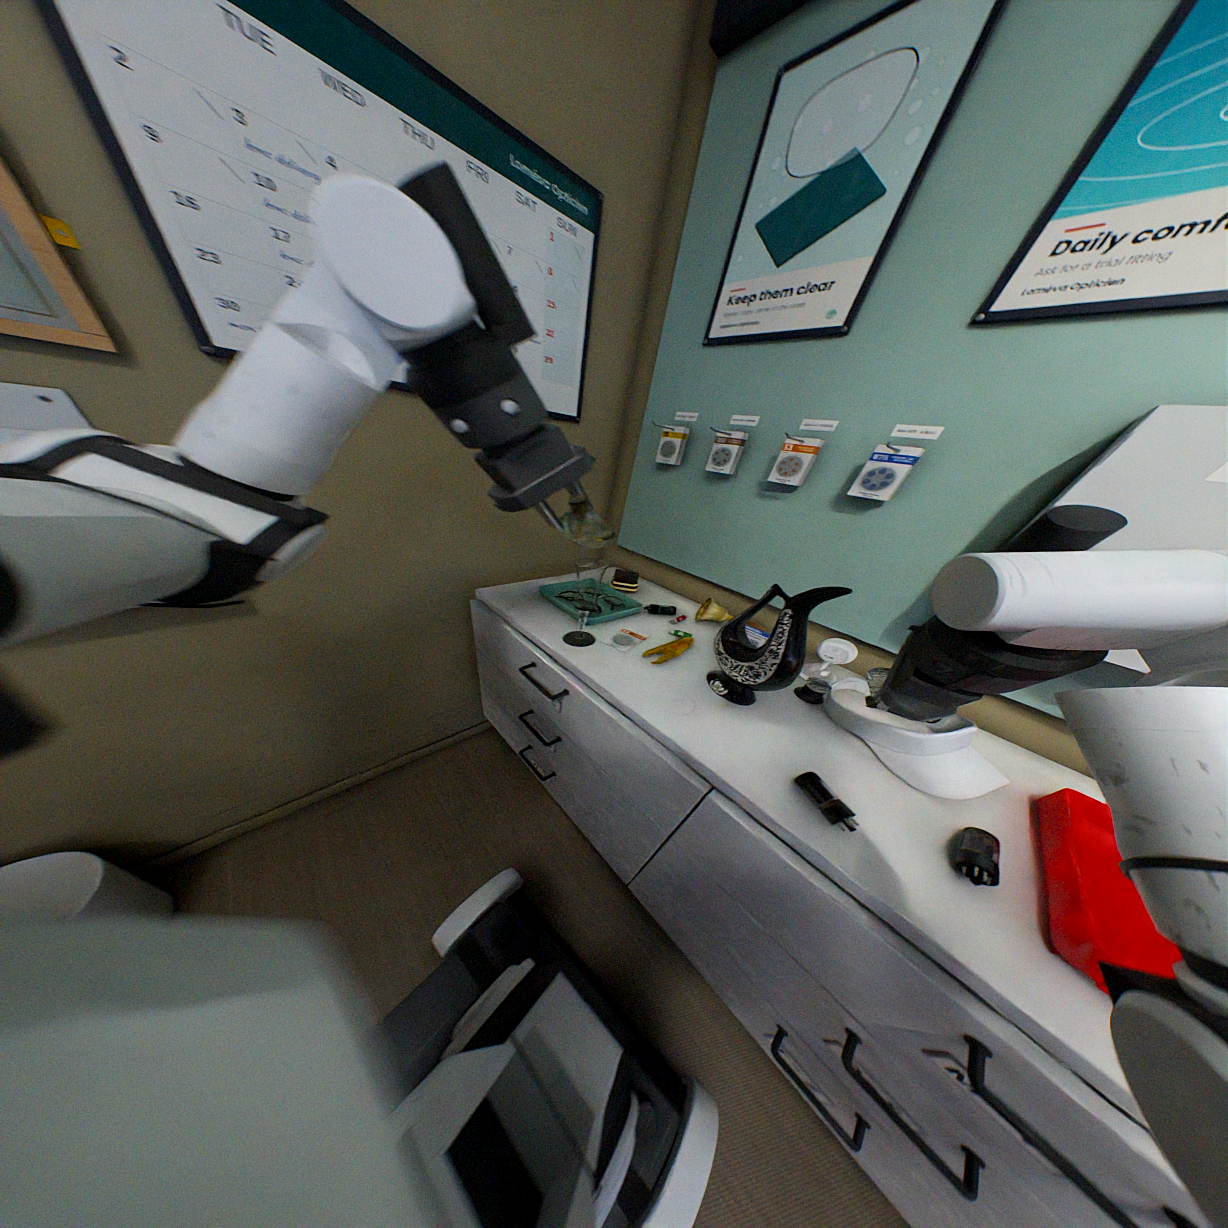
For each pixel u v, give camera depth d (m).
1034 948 0.307
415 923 0.811
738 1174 0.579
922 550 0.546
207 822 0.852
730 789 0.421
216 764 0.777
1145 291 0.346
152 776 0.709
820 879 0.358
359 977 0.722
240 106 0.357
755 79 0.493
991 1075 0.288
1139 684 0.195
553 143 0.518
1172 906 0.134
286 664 0.739
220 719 0.723
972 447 0.470
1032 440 0.433
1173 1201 0.226
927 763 0.452
